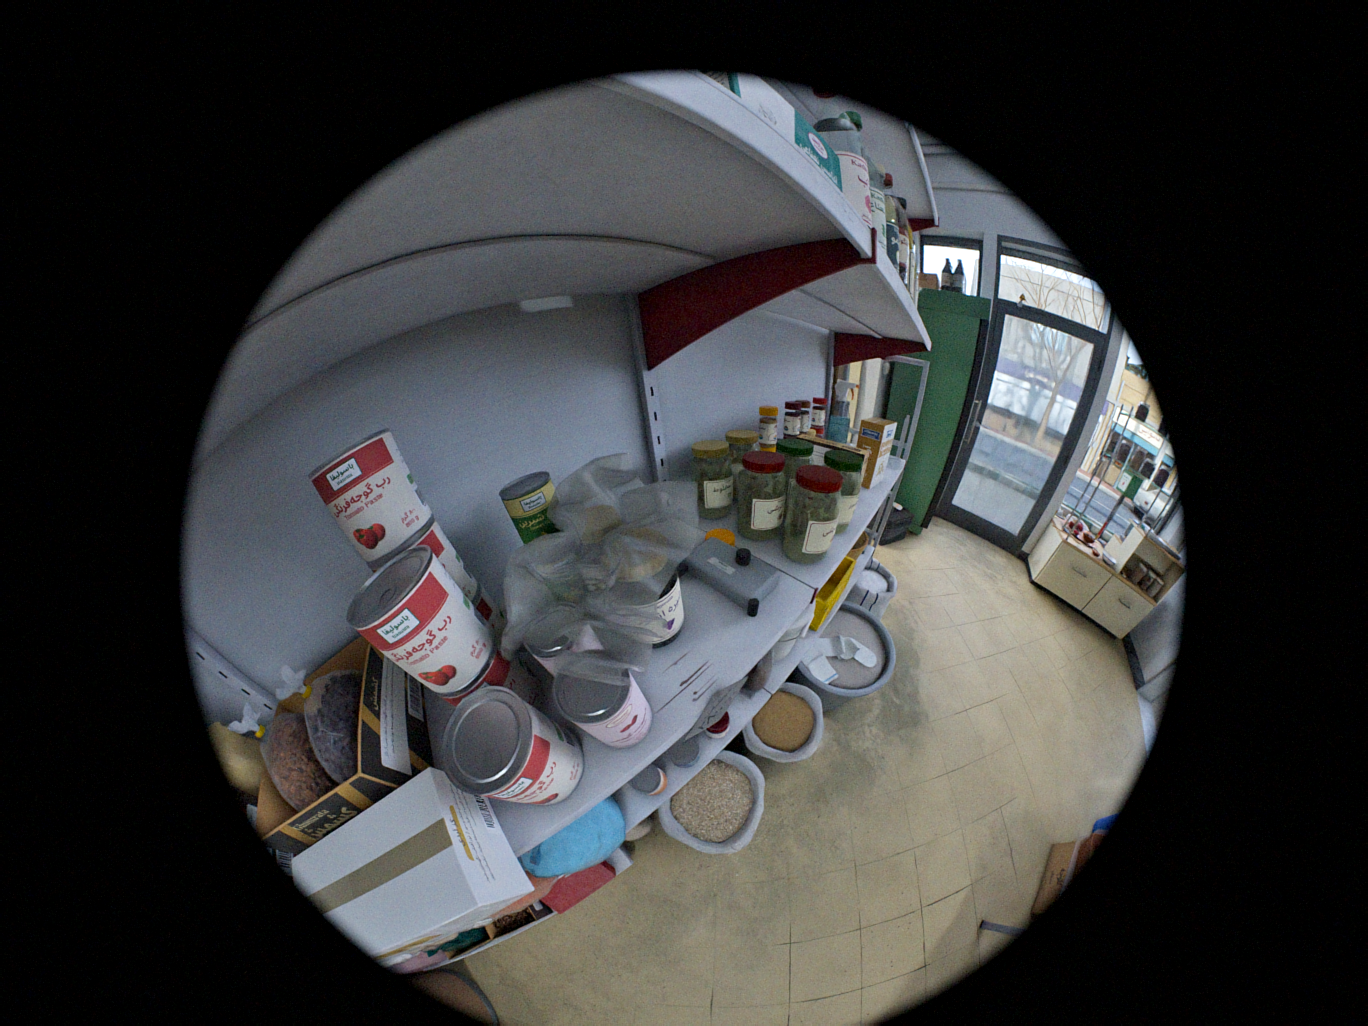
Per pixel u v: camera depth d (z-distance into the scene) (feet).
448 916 0.213
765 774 2.939
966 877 1.073
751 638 1.188
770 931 1.379
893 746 2.815
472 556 1.253
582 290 0.849
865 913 1.269
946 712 2.911
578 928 1.454
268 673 0.435
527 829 0.620
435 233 0.183
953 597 4.532
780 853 2.125
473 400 0.920
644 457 1.757
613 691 0.714
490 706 0.647
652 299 1.032
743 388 2.042
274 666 0.469
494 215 0.215
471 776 0.484
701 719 1.020
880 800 2.320
